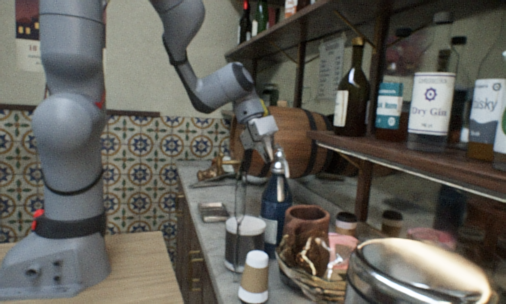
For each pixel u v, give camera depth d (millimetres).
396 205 973
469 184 516
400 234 954
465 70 768
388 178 1008
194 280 1246
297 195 1603
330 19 1126
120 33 2128
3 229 2105
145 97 2226
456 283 375
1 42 1959
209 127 2375
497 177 468
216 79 941
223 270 885
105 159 2213
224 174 1838
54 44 622
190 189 1633
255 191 1674
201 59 2291
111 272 757
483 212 718
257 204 1467
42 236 667
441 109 654
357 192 1134
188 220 1593
